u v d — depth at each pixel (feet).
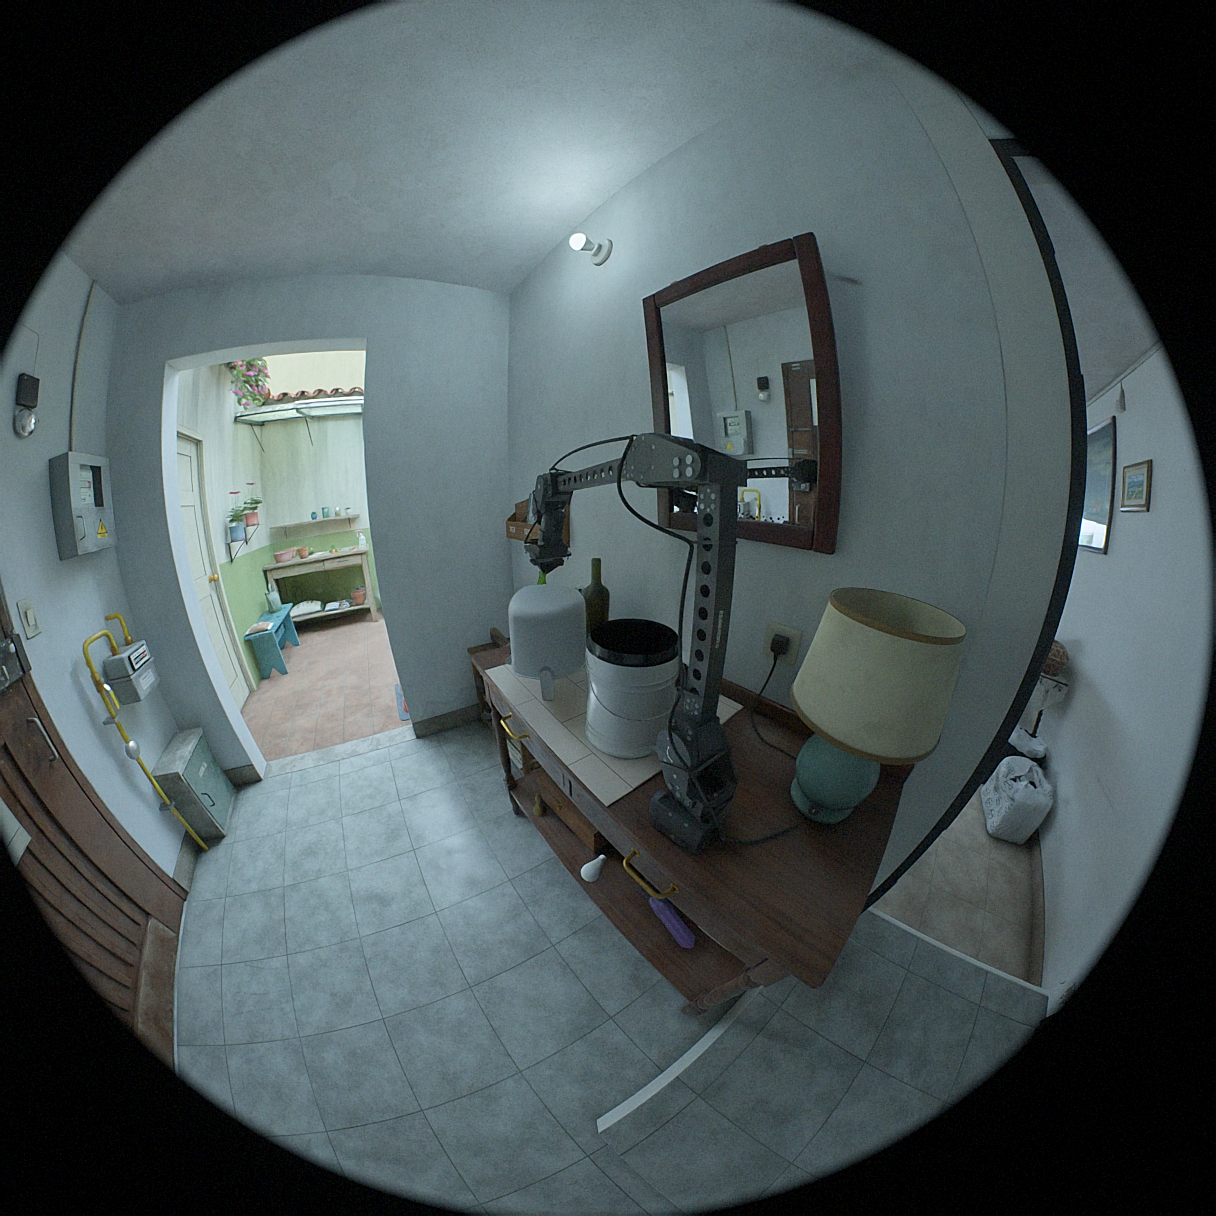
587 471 1.853
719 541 1.075
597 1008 1.598
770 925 0.825
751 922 0.860
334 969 1.468
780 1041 0.818
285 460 8.687
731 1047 0.890
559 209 2.342
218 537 5.054
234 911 1.495
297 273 2.269
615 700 1.815
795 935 0.748
